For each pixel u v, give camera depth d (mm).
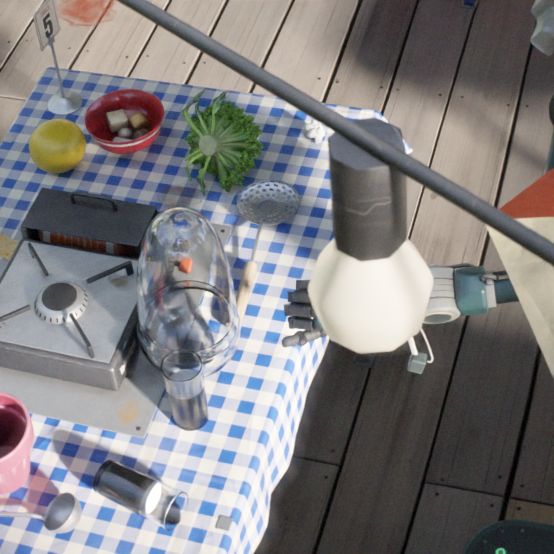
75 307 2285
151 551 2045
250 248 2472
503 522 2563
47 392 2282
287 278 2411
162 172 2637
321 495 2936
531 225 726
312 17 4130
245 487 2111
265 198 2553
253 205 2543
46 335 2269
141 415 2227
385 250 420
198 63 4032
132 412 2234
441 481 2926
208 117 2564
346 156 400
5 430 2181
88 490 2137
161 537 2061
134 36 4157
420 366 2009
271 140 2668
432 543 2818
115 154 2688
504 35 3974
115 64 4070
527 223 728
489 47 3942
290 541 2862
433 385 3114
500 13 4049
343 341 445
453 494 2898
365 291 429
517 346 3165
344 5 4156
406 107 3796
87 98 2818
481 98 3789
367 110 2699
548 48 1434
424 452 2986
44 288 2322
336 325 439
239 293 2367
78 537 2076
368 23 4081
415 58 3941
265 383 2251
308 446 3034
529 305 700
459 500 2885
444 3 4111
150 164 2656
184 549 2042
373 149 398
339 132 407
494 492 2889
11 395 2130
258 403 2224
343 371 3173
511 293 1959
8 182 2665
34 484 2156
